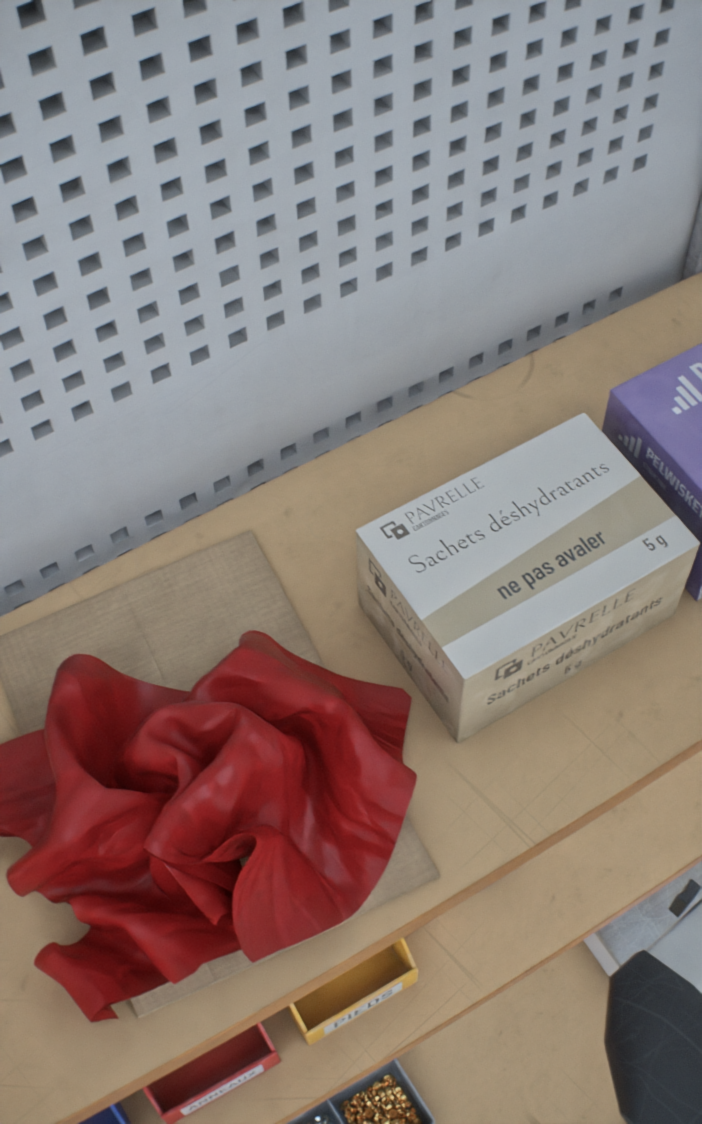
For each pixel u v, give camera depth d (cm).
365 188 70.0
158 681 75.3
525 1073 143.6
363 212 71.4
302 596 78.6
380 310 79.0
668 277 94.3
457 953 100.3
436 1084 143.3
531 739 73.2
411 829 70.1
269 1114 93.6
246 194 65.6
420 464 83.8
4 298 63.1
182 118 59.5
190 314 70.2
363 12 60.3
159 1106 90.6
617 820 106.0
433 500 72.5
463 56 66.1
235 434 80.5
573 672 74.8
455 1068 144.2
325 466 83.9
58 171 57.9
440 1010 97.8
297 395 80.9
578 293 89.4
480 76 68.0
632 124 78.2
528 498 72.4
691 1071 47.9
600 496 72.4
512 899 102.6
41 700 74.8
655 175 83.6
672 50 74.6
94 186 59.8
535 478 73.2
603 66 72.5
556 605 68.6
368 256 74.5
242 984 65.9
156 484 79.9
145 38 54.8
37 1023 64.8
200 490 82.8
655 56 74.2
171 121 59.3
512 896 102.7
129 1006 65.3
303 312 75.2
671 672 75.3
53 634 77.2
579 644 71.8
